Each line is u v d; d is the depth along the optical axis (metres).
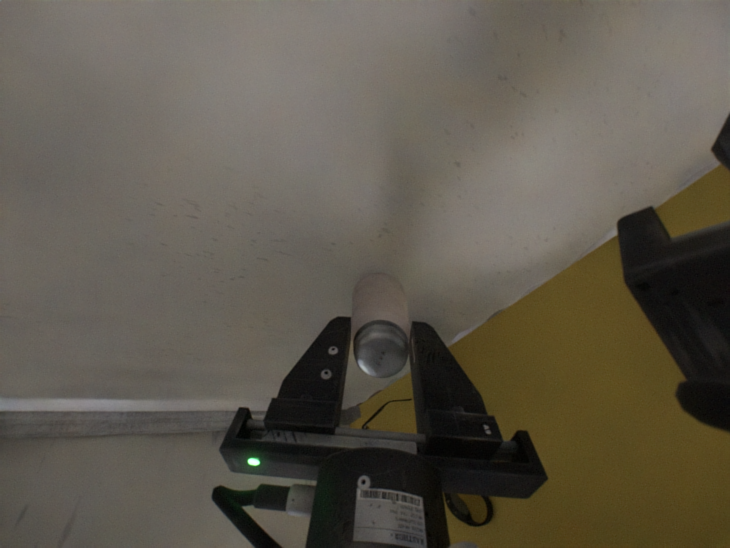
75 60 0.141
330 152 0.203
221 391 0.486
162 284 0.271
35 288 0.239
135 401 0.442
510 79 0.192
